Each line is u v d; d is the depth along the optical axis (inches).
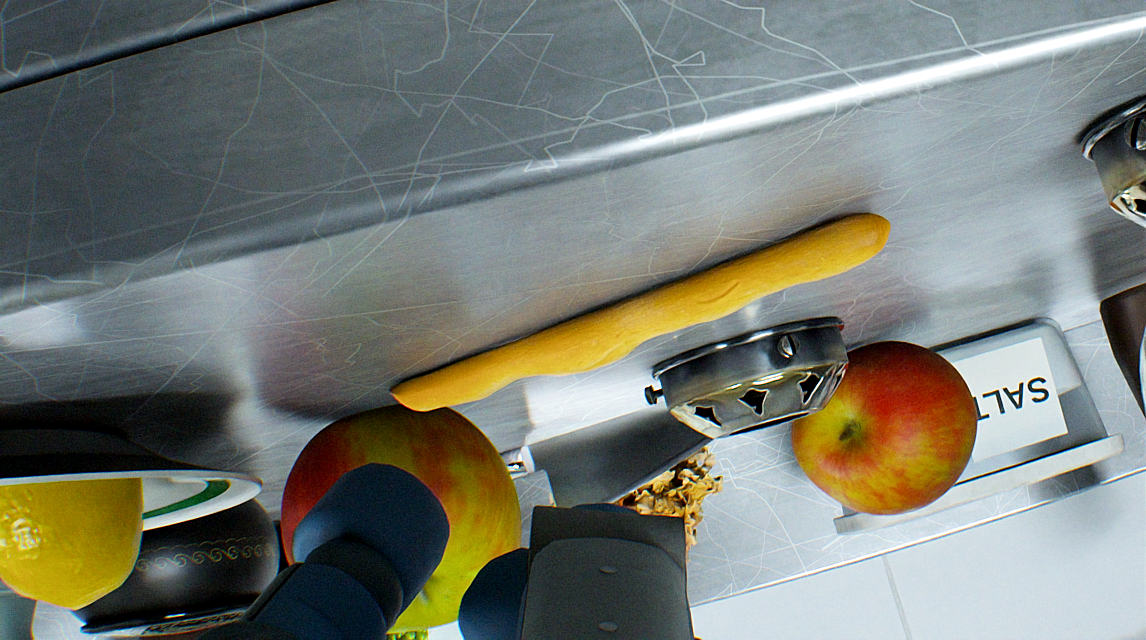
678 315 12.60
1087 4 9.44
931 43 9.20
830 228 12.08
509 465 23.95
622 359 16.90
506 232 9.50
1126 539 33.20
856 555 31.45
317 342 11.20
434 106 8.61
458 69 8.71
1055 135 11.68
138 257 8.01
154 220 8.10
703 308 12.51
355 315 10.62
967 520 32.05
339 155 8.42
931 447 21.10
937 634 31.88
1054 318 29.41
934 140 10.56
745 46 9.02
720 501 31.44
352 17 8.71
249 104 8.43
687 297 12.53
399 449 14.42
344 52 8.63
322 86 8.54
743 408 17.58
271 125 8.41
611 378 18.35
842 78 9.04
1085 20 9.40
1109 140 11.59
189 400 12.16
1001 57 9.26
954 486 25.58
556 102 8.73
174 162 8.24
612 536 7.01
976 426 22.16
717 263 12.70
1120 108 11.43
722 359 17.52
